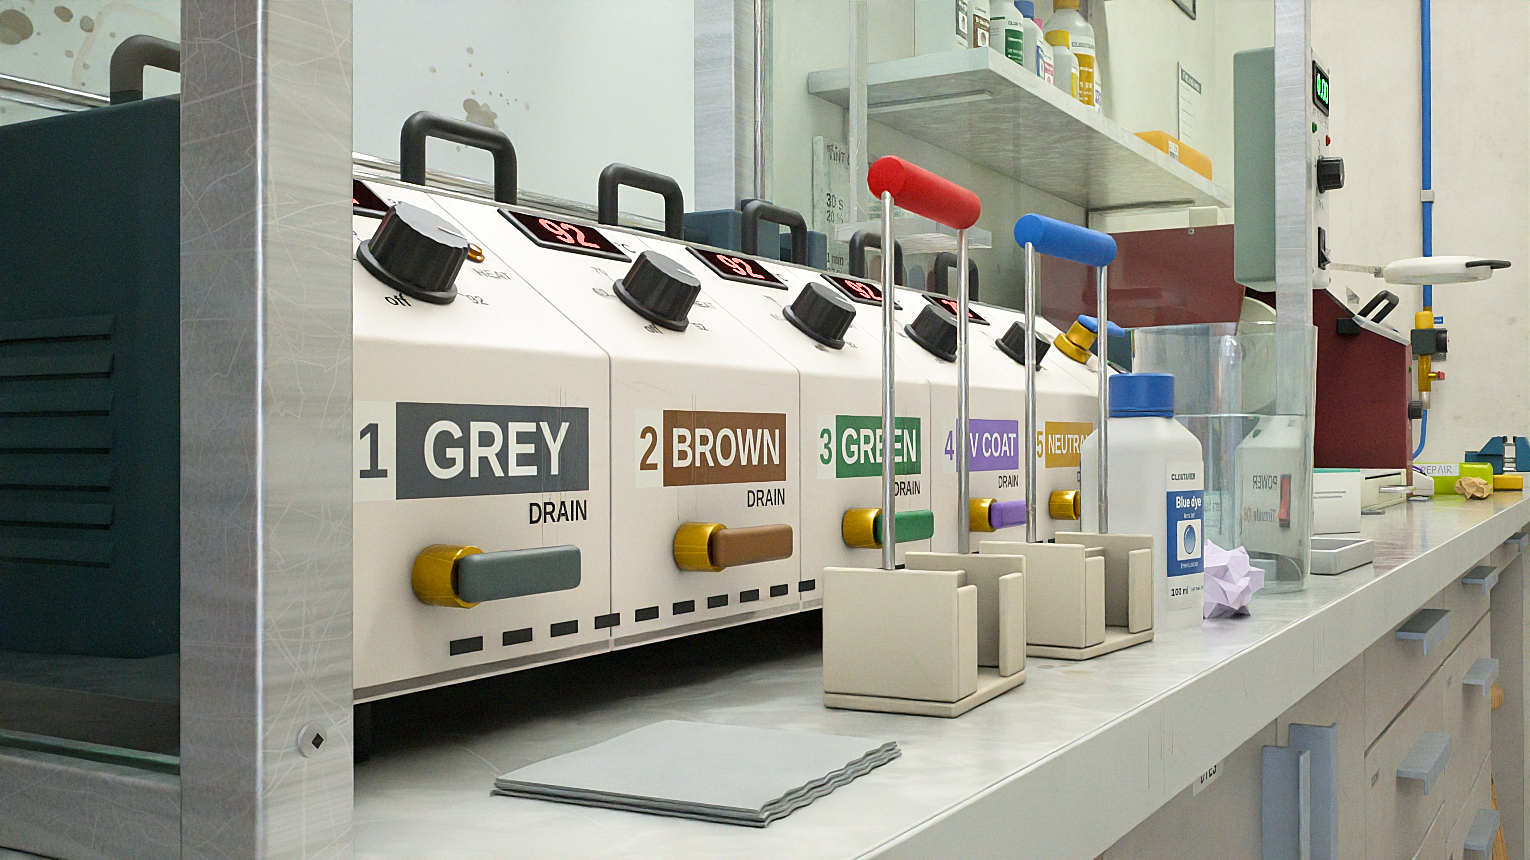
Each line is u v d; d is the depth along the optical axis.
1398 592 1.007
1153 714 0.496
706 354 0.534
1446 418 2.815
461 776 0.386
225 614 0.279
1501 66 2.770
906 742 0.428
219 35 0.281
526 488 0.438
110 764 0.309
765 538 0.519
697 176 1.107
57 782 0.308
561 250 0.545
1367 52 2.889
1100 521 0.657
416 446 0.399
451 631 0.411
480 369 0.422
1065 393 0.856
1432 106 2.830
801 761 0.385
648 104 1.266
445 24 1.050
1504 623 2.730
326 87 0.289
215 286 0.281
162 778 0.296
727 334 0.571
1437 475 2.334
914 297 0.852
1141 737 0.484
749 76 1.110
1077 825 0.428
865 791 0.368
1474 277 2.501
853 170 1.053
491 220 0.531
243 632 0.277
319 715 0.286
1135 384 0.680
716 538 0.497
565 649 0.455
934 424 0.695
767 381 0.561
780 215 0.803
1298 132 1.155
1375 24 2.882
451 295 0.435
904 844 0.327
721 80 1.097
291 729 0.280
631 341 0.499
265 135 0.276
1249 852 0.806
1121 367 1.085
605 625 0.472
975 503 0.719
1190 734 0.537
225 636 0.279
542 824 0.337
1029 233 0.597
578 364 0.461
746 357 0.558
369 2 0.987
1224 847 0.758
